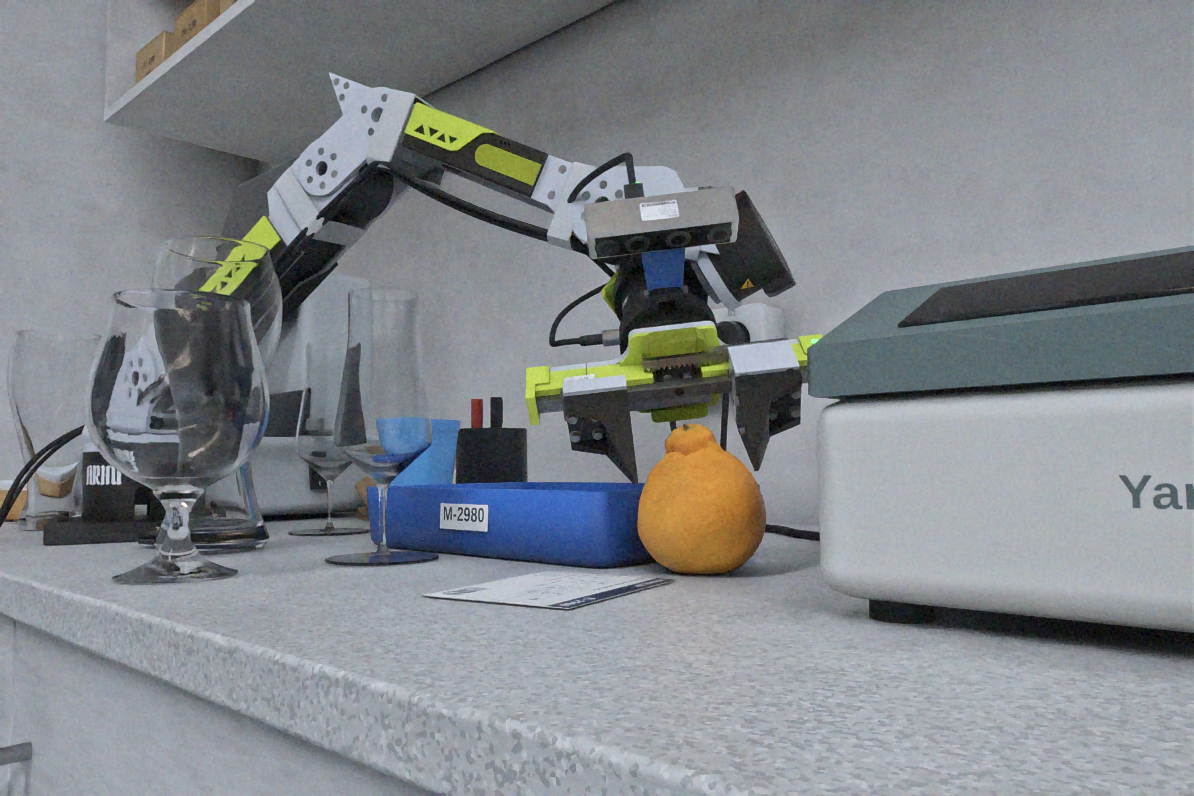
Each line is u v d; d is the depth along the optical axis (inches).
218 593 16.81
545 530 20.89
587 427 20.69
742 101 36.75
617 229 20.50
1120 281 11.49
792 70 35.15
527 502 21.30
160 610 14.88
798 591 16.22
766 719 8.18
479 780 8.47
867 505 12.77
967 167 30.20
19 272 55.62
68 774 18.45
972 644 11.40
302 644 11.89
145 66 53.96
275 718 11.27
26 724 20.65
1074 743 7.39
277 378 43.13
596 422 20.61
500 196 47.33
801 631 12.40
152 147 61.92
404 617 13.92
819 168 34.13
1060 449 11.03
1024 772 6.72
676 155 39.07
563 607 14.40
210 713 13.92
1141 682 9.37
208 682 12.67
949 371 12.03
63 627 17.25
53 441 32.67
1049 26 28.57
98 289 58.87
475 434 37.61
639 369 21.54
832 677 9.74
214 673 12.55
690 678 9.77
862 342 12.93
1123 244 26.84
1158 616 10.30
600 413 19.96
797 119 34.90
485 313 47.77
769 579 17.92
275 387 43.24
